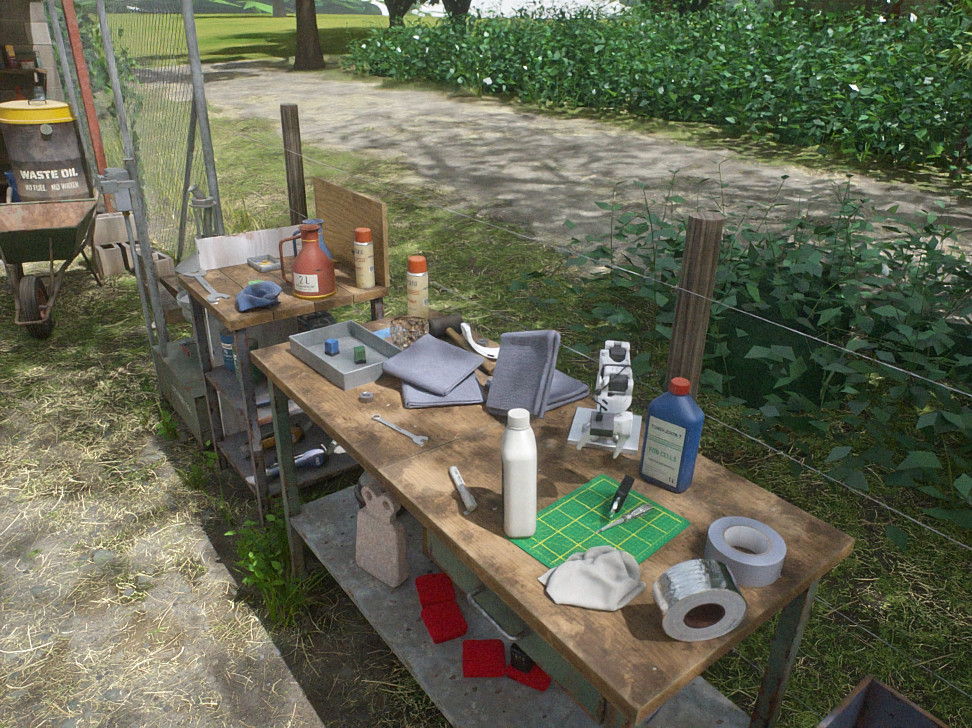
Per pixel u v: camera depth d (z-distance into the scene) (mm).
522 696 1653
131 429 3199
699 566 1052
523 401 1615
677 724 1597
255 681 2005
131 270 5143
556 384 1824
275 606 2214
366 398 1739
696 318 1665
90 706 1918
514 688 1672
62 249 4195
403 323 2214
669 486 1440
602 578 1155
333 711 1925
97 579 2348
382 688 1995
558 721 1596
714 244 1591
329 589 2336
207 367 2721
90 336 4103
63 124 5782
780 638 1446
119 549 2482
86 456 2988
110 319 4338
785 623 1426
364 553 1988
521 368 1652
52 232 3993
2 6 6594
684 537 1318
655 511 1381
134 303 4587
